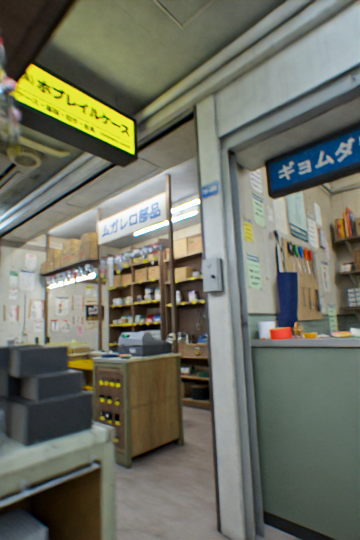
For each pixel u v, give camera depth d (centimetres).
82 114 174.9
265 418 161.5
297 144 172.0
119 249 582.4
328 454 140.0
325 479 140.0
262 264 201.7
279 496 153.2
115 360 248.4
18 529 75.6
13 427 74.9
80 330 502.6
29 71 155.1
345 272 297.4
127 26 156.1
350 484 133.3
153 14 150.6
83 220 426.7
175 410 272.6
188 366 451.0
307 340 149.1
